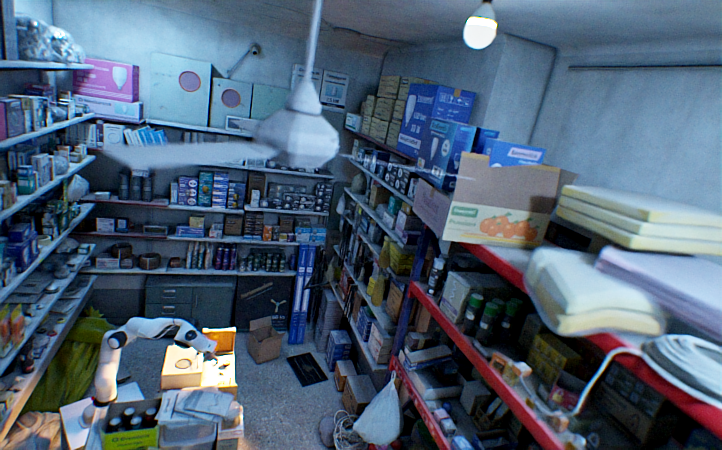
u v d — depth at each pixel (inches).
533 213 79.06
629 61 83.59
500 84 100.02
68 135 133.56
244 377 157.45
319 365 172.49
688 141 71.90
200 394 87.14
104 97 134.41
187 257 163.66
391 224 126.36
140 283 170.42
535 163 77.28
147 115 149.57
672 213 51.17
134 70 136.51
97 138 136.16
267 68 157.27
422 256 102.20
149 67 144.52
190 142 157.57
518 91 102.40
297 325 181.32
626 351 49.81
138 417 83.08
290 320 182.48
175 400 86.08
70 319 128.23
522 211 78.44
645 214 51.23
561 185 81.11
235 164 155.98
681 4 56.91
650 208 51.53
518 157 76.02
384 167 132.76
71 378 133.04
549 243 89.24
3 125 80.02
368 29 127.21
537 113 106.64
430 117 93.09
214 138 159.91
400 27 113.76
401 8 91.08
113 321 171.94
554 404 64.85
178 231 157.21
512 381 68.88
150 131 140.06
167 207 152.01
